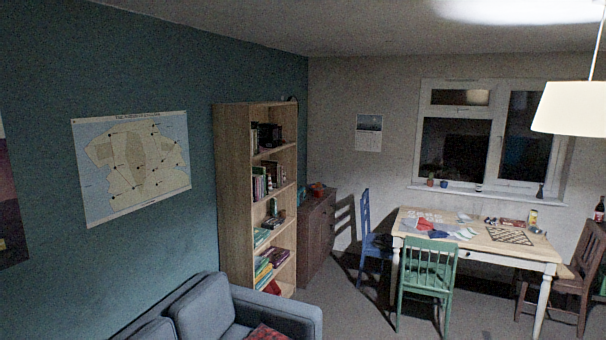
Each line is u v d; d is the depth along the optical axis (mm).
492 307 3102
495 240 2746
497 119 3354
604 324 2896
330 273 3634
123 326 1756
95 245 1560
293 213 3092
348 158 3863
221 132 2258
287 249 3099
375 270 3708
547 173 3326
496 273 3437
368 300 3178
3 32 1156
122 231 1691
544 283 2581
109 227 1619
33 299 1332
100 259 1591
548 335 2755
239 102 2530
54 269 1396
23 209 1267
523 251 2579
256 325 2193
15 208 1241
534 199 3253
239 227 2375
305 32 2177
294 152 2953
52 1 1289
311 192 3774
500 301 3193
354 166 3857
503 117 3350
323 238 3662
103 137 1542
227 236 2433
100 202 1561
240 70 2536
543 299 2598
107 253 1623
